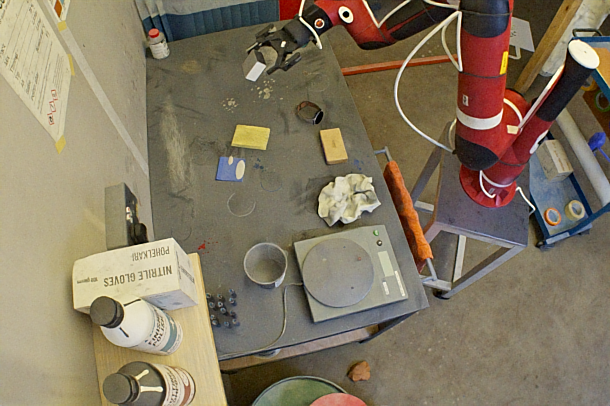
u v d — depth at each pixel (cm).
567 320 185.8
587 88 155.3
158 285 50.6
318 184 118.8
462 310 189.8
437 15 85.5
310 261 102.3
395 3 294.6
